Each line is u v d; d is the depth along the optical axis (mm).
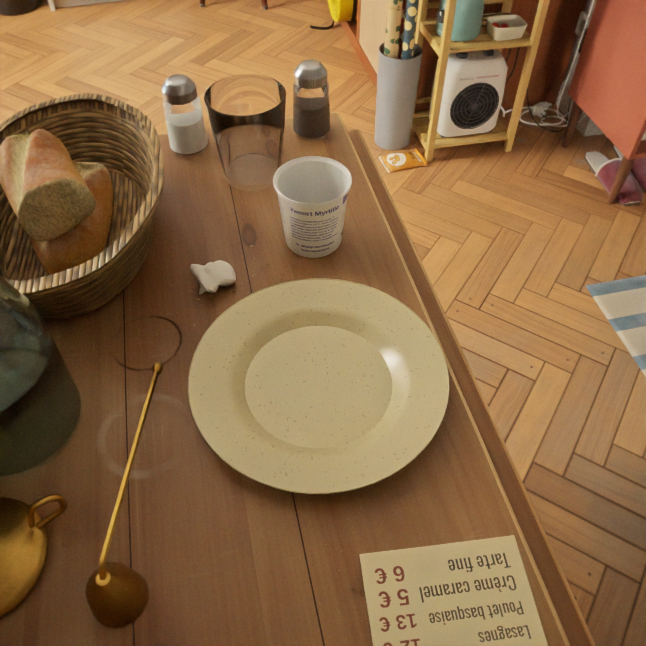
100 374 473
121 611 346
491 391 1348
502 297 1526
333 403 451
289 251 561
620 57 1567
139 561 382
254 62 2290
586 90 1735
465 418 449
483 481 417
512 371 1382
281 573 377
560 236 1671
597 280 1565
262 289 505
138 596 355
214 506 405
